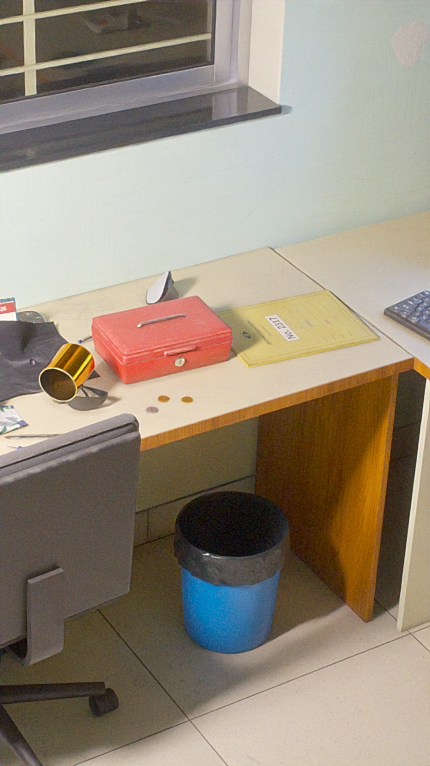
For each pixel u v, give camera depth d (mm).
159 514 4171
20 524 2982
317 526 4041
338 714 3698
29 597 3093
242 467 4213
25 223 3550
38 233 3580
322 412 3882
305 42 3706
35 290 3649
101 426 3022
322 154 3891
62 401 3336
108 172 3598
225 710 3695
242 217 3856
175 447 4056
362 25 3767
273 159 3821
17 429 3246
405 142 4009
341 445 3846
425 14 3848
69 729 3628
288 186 3884
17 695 3560
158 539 4211
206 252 3851
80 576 3161
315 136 3853
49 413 3298
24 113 3594
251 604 3771
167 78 3744
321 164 3904
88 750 3576
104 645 3863
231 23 3762
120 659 3824
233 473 4206
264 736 3631
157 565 4120
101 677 3771
